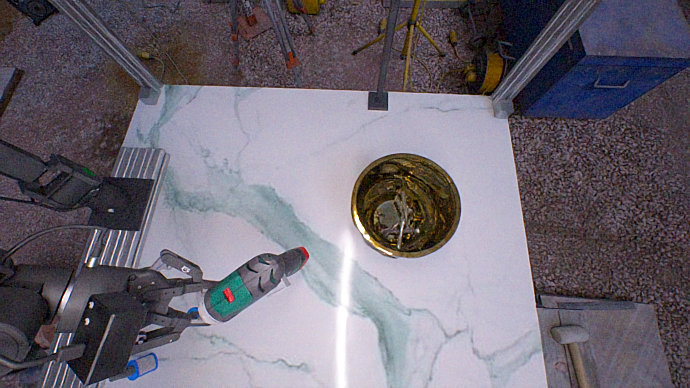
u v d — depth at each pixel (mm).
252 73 1976
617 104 1543
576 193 1614
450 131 737
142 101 780
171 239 665
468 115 752
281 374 565
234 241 658
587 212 1577
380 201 659
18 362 197
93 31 596
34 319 226
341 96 785
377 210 649
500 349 567
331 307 604
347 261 635
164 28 2154
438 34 2048
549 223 1556
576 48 1280
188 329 598
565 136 1741
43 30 2187
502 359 561
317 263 636
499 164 702
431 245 504
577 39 1276
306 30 2096
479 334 577
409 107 766
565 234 1534
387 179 619
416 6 1412
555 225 1551
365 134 742
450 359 564
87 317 241
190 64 2019
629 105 1799
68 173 510
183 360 579
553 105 1587
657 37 1245
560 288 1450
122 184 666
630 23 1277
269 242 655
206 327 598
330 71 1961
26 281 251
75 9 548
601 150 1702
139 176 678
